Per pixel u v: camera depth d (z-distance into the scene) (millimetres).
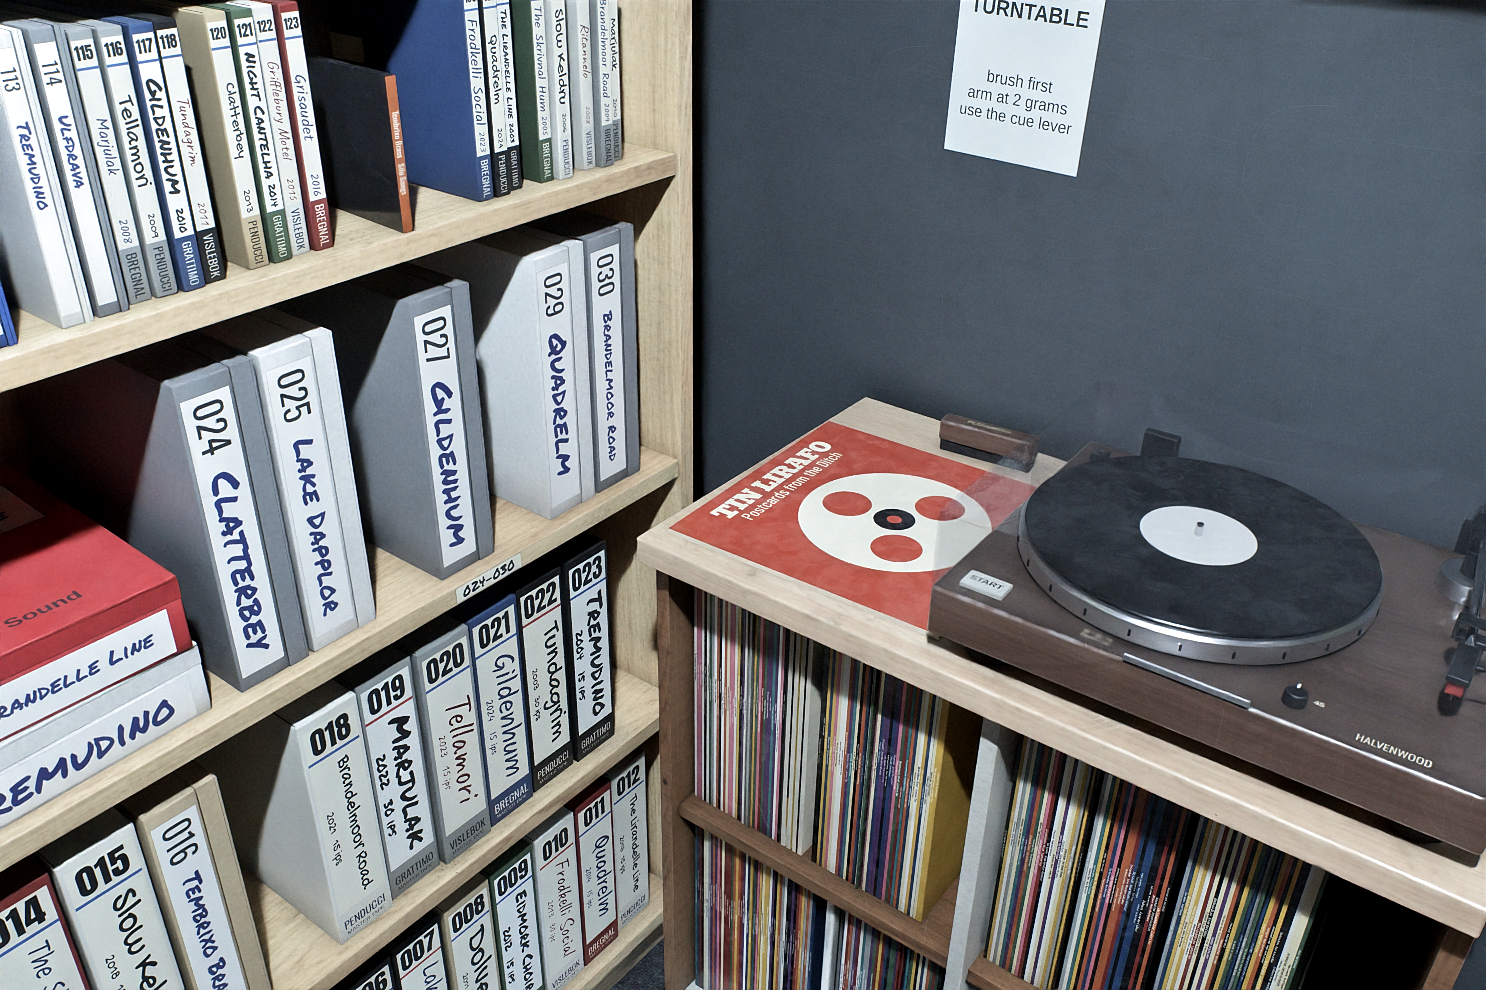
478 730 1326
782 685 1336
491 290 1223
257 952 1166
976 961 1306
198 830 1064
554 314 1216
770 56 1503
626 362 1328
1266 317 1264
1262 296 1258
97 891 1007
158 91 837
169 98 848
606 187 1194
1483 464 1192
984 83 1349
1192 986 1157
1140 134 1269
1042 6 1278
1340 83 1139
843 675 1273
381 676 1193
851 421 1527
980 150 1382
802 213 1565
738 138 1580
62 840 997
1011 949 1280
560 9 1099
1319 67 1145
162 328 876
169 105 850
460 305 1115
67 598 937
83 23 811
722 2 1514
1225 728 964
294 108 926
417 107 1103
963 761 1291
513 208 1106
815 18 1445
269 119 913
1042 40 1291
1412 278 1166
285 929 1276
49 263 815
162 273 885
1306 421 1280
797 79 1492
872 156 1471
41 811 932
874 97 1439
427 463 1145
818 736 1365
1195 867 1101
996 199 1395
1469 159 1100
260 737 1176
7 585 950
